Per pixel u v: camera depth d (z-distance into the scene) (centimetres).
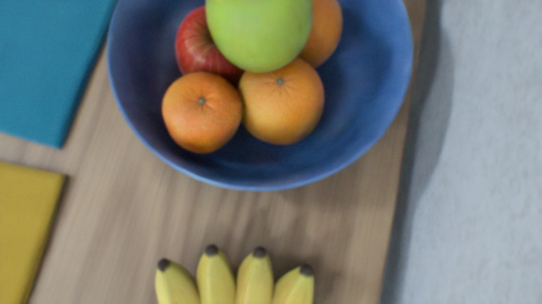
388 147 33.5
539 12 22.8
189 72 28.9
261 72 26.1
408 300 31.6
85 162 33.5
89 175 33.2
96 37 35.9
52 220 32.0
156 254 31.4
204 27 28.2
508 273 19.9
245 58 23.8
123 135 34.1
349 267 30.9
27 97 34.5
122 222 32.1
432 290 27.8
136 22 30.7
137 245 31.6
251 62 24.2
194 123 25.1
